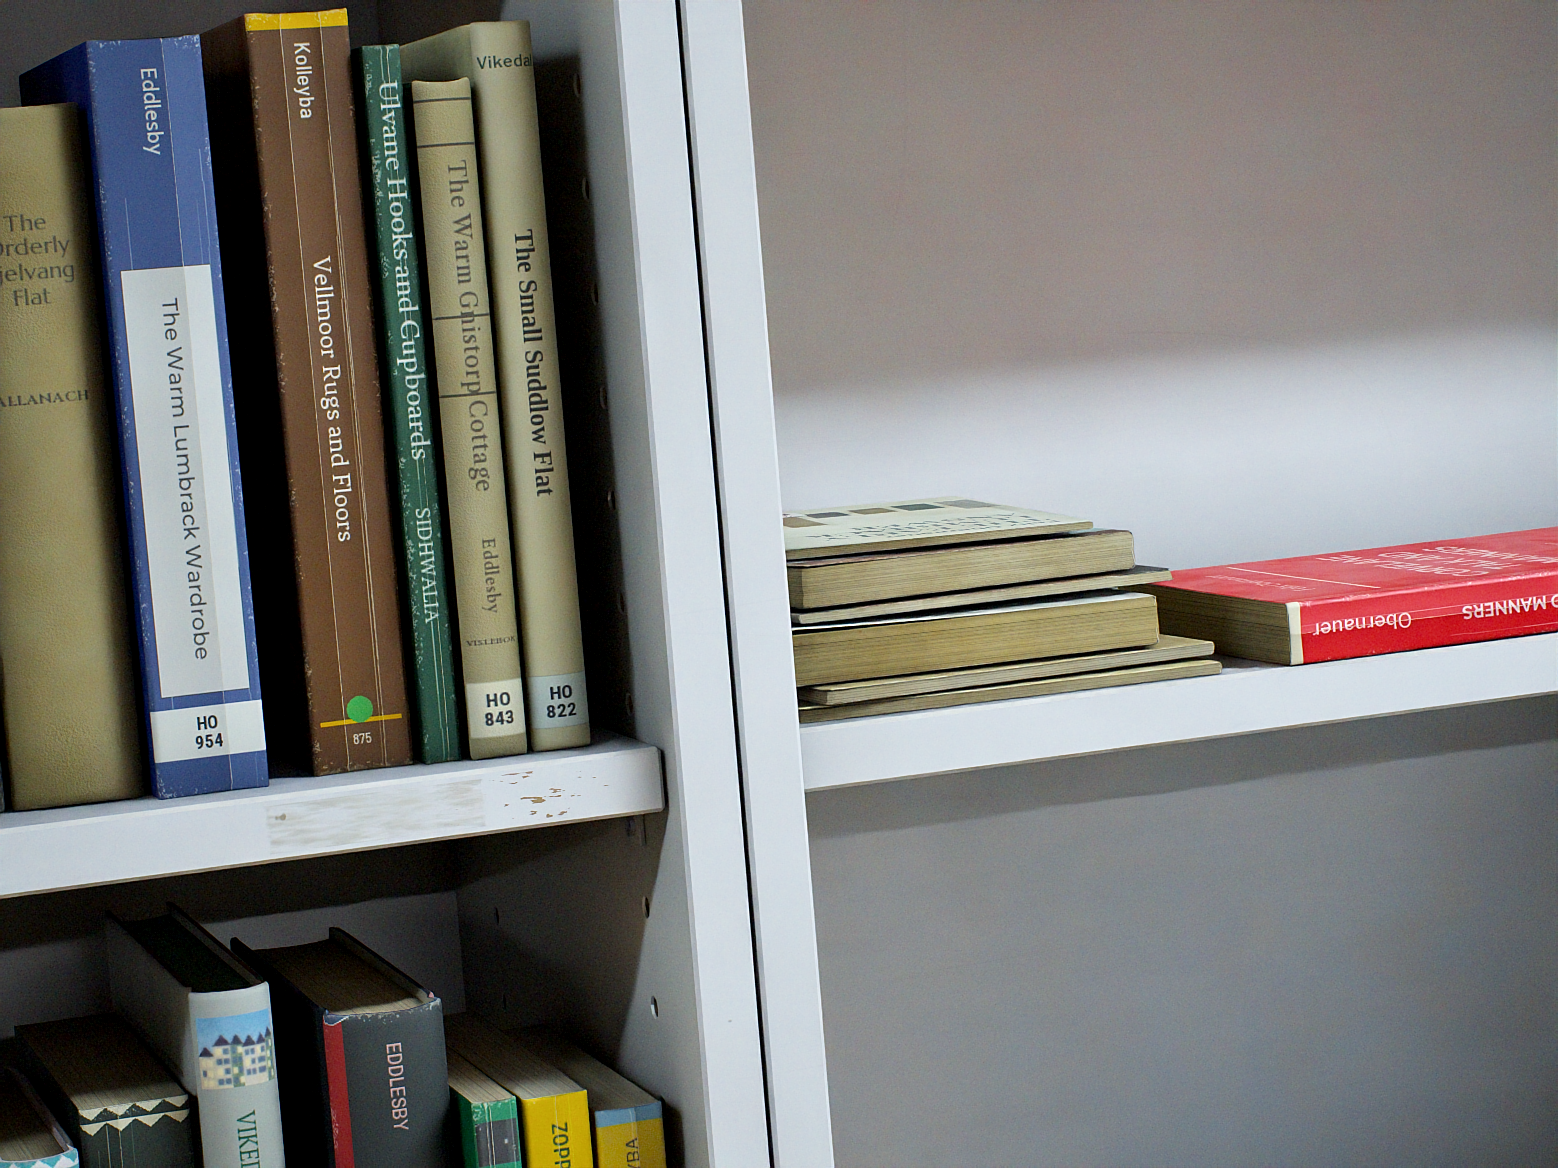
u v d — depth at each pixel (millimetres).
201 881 1222
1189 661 1062
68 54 982
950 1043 1316
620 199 983
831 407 1286
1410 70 1353
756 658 994
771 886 999
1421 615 1073
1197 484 1335
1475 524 1374
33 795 968
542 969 1150
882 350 1291
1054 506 1316
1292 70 1337
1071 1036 1331
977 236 1300
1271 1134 1361
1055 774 1323
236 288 1024
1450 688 1076
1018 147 1303
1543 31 1370
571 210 1029
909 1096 1312
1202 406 1333
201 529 969
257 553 1035
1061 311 1313
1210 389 1334
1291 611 1058
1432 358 1363
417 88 981
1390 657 1069
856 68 1281
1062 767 1324
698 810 991
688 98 979
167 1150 997
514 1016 1191
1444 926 1380
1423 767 1373
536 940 1153
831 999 1300
